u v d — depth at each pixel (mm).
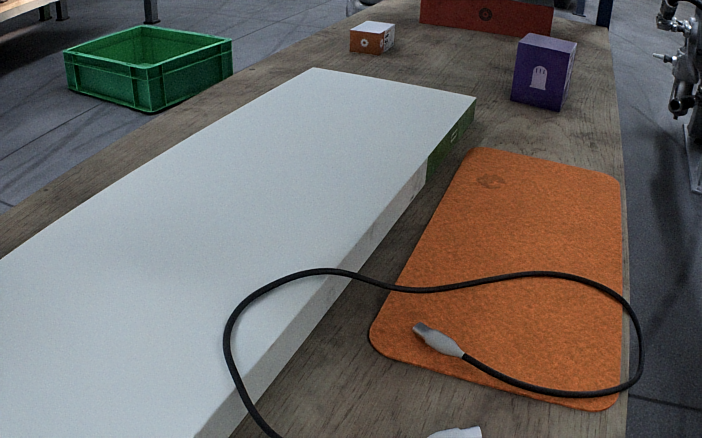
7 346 341
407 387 382
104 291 399
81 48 1430
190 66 1349
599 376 387
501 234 543
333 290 445
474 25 1261
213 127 656
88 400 312
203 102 819
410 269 492
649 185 1079
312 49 1070
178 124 748
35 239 450
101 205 501
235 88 872
